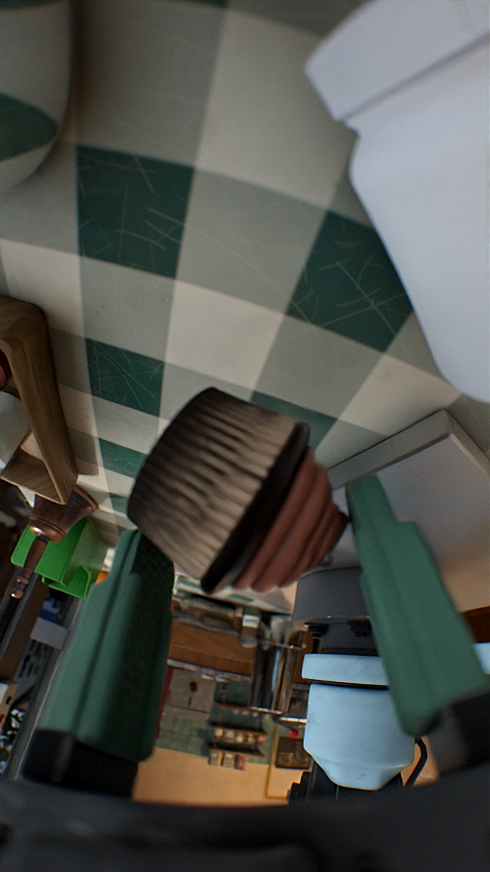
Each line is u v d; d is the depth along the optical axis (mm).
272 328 135
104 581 93
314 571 301
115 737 60
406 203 52
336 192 90
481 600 327
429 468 155
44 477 265
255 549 83
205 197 99
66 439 224
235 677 1711
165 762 2734
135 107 78
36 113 63
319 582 290
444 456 146
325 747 206
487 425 150
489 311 58
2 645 669
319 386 154
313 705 242
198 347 150
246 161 88
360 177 58
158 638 95
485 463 156
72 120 81
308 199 94
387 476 166
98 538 400
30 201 104
